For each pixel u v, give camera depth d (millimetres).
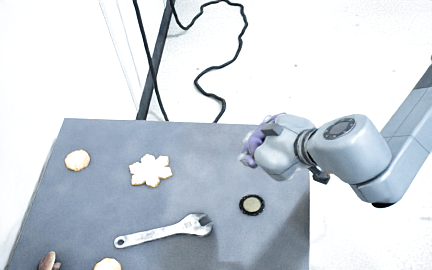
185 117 2294
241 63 2468
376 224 1915
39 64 1322
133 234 1125
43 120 1356
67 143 1300
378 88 2307
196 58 2512
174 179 1210
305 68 2416
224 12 2700
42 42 1334
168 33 2636
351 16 2604
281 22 2619
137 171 1223
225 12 2700
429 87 830
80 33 1571
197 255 1092
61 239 1140
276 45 2523
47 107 1376
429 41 2456
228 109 2303
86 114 1643
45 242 1139
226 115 2283
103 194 1201
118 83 1940
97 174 1236
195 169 1223
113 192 1202
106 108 1822
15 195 1234
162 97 2377
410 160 740
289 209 1140
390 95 2278
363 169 690
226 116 2279
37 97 1319
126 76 2025
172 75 2456
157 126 1310
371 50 2451
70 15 1495
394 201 722
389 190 713
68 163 1247
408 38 2479
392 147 748
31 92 1287
